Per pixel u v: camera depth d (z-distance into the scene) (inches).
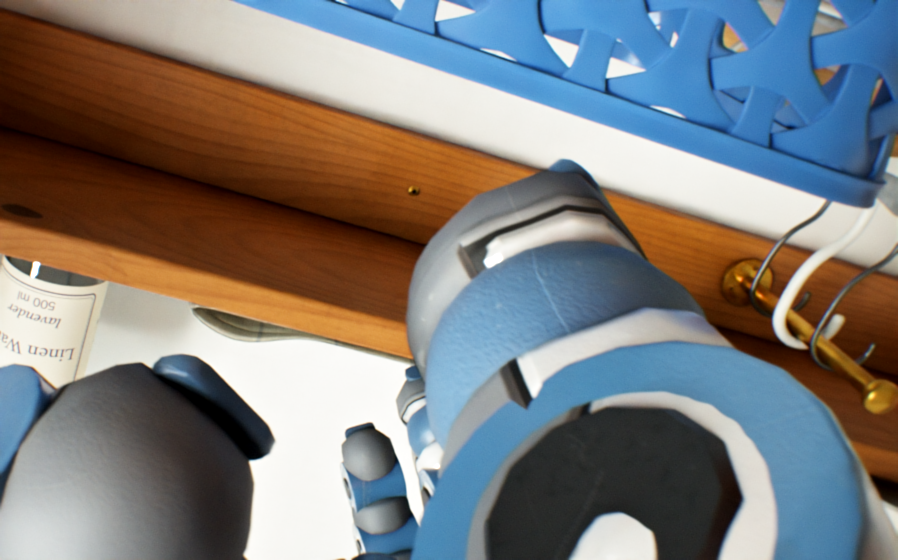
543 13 8.26
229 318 23.23
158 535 2.85
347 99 27.35
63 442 2.93
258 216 26.23
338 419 31.29
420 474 12.67
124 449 2.90
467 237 3.41
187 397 3.18
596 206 3.37
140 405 3.04
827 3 22.93
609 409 2.36
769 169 8.54
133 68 25.85
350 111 27.49
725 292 29.49
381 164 27.36
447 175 27.63
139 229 22.83
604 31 8.25
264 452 3.34
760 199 29.44
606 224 3.34
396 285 24.77
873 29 8.17
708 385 2.31
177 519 2.88
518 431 2.56
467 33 8.30
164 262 21.67
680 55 8.29
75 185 24.10
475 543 2.38
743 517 2.01
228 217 25.44
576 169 3.64
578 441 2.35
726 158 8.52
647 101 8.42
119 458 2.88
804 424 2.09
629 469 2.21
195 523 2.91
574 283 2.99
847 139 8.46
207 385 3.16
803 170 8.53
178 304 29.35
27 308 24.11
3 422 3.18
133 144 26.63
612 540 2.10
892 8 8.13
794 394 2.16
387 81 27.24
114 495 2.84
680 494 2.09
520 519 2.29
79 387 3.17
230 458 3.11
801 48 8.24
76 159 25.82
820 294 29.98
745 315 30.07
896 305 30.33
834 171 8.51
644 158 28.67
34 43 25.42
